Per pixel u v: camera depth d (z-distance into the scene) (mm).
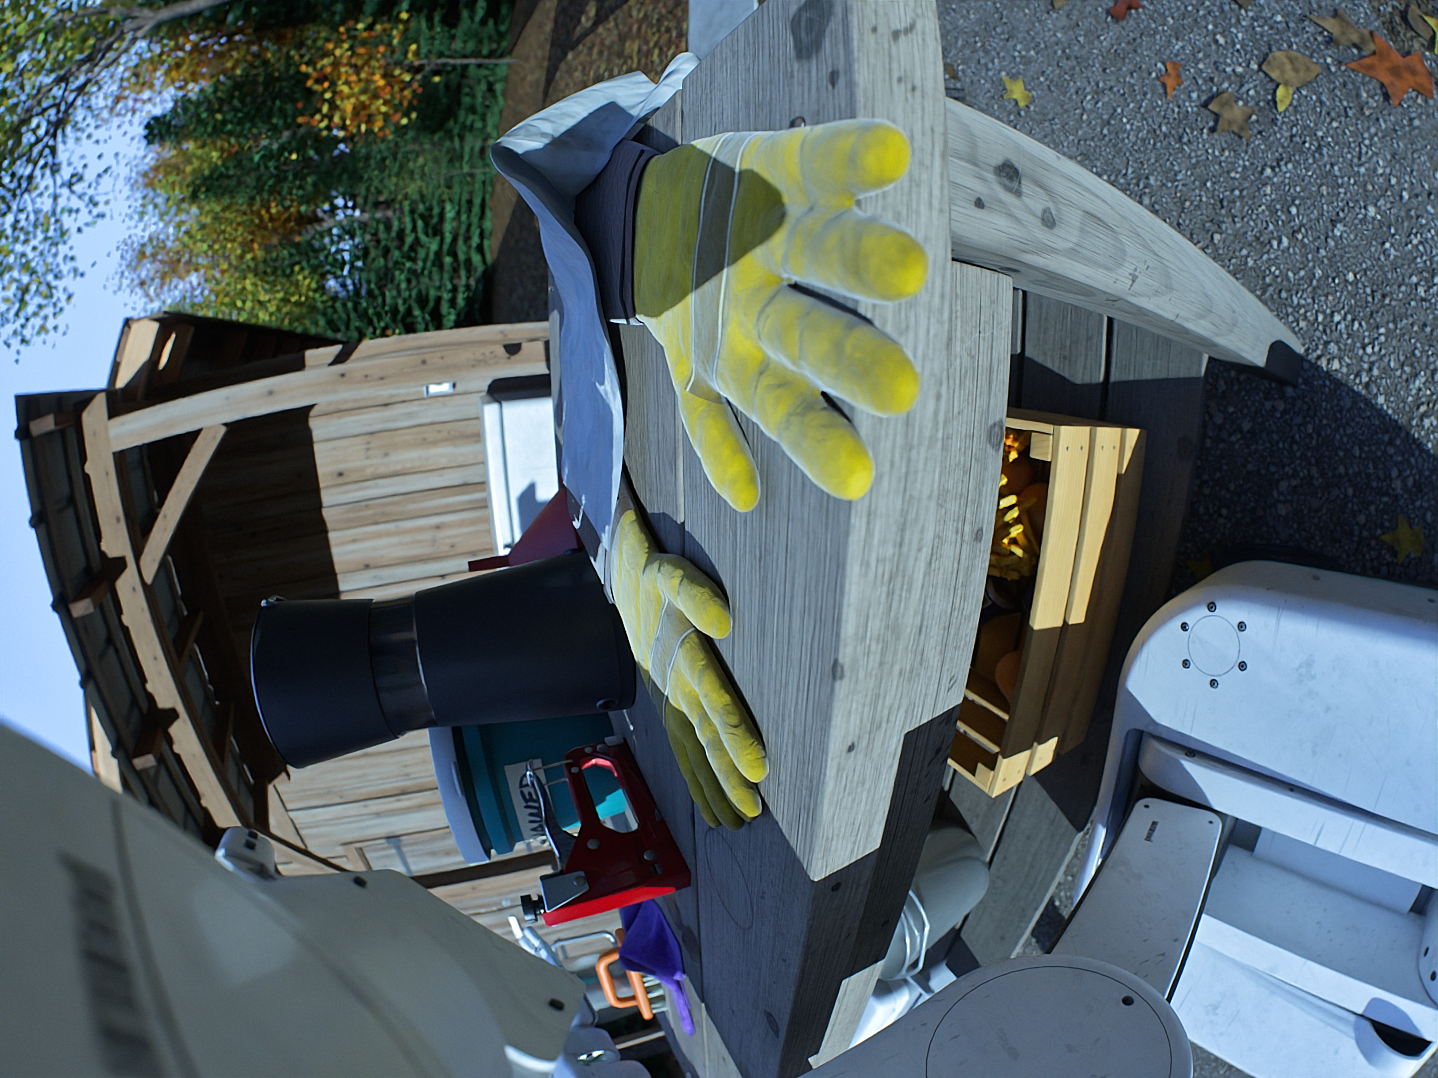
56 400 816
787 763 241
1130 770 503
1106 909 309
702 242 195
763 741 260
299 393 1171
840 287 140
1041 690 548
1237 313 324
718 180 178
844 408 169
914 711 294
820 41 133
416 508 2380
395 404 2181
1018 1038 192
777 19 148
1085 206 211
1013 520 640
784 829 253
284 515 2091
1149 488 542
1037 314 635
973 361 235
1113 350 547
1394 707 216
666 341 245
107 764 1642
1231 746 365
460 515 2481
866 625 191
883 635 197
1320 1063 182
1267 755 329
